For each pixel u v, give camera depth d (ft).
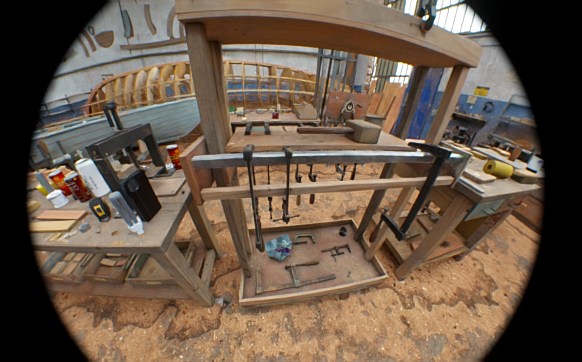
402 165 3.258
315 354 2.327
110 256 2.929
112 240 1.222
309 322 2.773
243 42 1.430
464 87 7.845
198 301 2.653
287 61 19.571
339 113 7.854
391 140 2.100
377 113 17.549
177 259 1.942
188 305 2.866
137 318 2.507
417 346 2.271
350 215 5.369
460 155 1.457
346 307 2.990
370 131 1.779
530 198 4.431
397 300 3.031
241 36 1.244
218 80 1.528
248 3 0.806
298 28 1.064
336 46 1.479
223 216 5.183
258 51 18.410
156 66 11.517
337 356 2.288
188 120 8.706
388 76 15.267
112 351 1.970
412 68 11.460
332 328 2.673
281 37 1.294
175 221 1.531
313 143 1.773
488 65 6.195
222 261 3.769
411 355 2.169
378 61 16.486
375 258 3.154
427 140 1.777
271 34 1.214
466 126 8.206
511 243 4.001
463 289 3.020
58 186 1.600
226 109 1.720
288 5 0.839
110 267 2.741
